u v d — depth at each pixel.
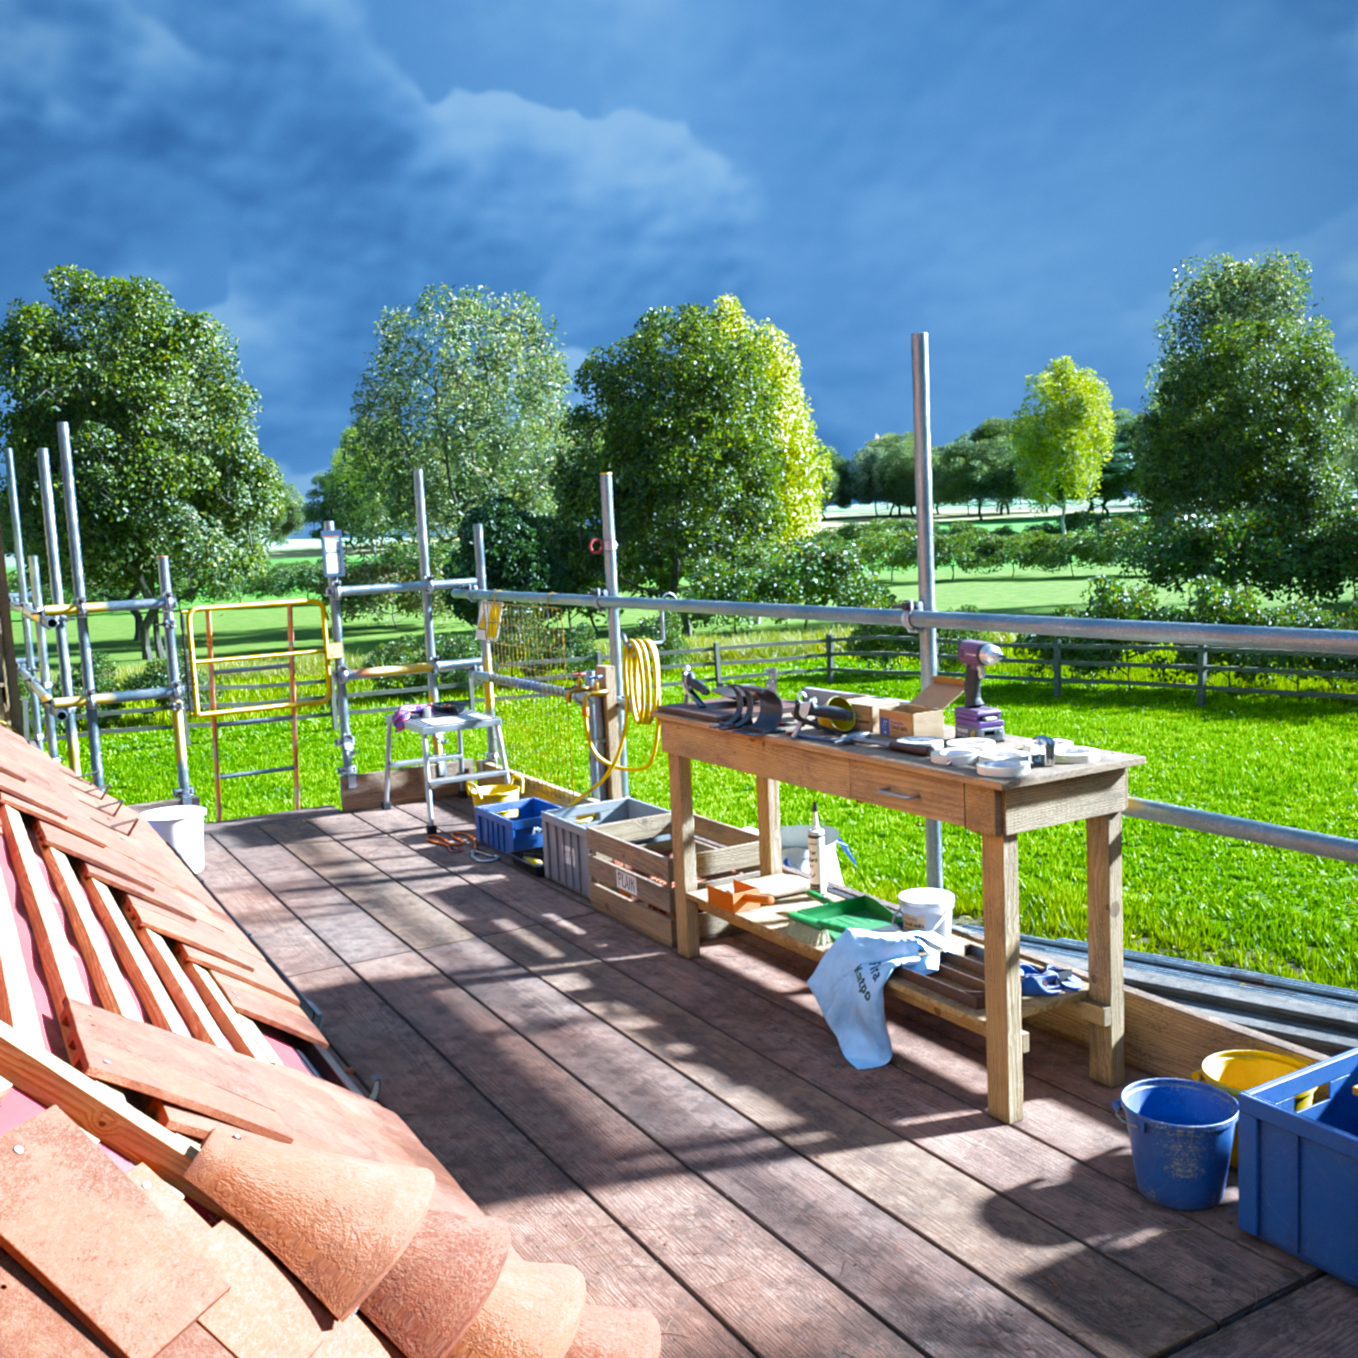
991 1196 2.669
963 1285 2.366
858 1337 2.231
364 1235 1.373
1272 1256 2.409
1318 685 26.227
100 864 3.019
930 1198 2.673
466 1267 1.410
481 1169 2.888
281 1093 1.821
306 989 4.116
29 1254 1.188
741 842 4.680
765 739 3.632
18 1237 1.197
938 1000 3.161
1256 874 13.459
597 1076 3.351
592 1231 2.611
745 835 4.651
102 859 3.067
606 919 4.702
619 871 4.634
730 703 4.171
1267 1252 2.423
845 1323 2.271
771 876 4.342
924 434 3.774
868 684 30.780
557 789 6.182
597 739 5.501
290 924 4.832
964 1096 3.133
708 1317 2.307
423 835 6.181
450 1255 1.417
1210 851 14.512
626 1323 1.495
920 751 3.187
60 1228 1.227
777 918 3.878
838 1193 2.710
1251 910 12.476
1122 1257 2.430
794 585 48.107
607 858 4.885
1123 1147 2.847
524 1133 3.065
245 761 23.950
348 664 42.338
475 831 6.212
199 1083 1.603
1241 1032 2.968
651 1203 2.707
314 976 4.236
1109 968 3.106
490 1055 3.521
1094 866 3.115
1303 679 25.537
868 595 33.912
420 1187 1.441
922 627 3.844
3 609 6.264
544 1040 3.608
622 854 4.601
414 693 32.590
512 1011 3.839
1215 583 26.747
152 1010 2.099
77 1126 1.338
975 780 2.904
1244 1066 2.858
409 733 26.541
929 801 3.070
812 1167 2.825
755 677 33.853
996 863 2.926
